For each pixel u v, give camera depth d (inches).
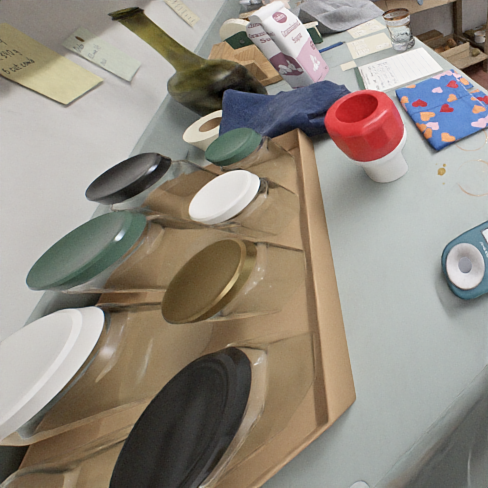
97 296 8.19
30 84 9.81
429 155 12.91
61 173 9.41
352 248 9.67
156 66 17.06
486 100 15.71
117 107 12.87
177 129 15.13
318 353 7.31
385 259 9.25
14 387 4.66
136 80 14.88
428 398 6.52
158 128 13.86
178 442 4.26
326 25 28.58
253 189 8.59
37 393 4.64
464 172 11.88
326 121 8.70
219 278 6.22
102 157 11.01
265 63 22.16
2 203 7.71
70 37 12.32
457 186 11.33
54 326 5.37
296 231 10.29
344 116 9.66
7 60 9.52
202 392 4.70
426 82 17.56
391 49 23.40
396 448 5.96
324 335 6.68
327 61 22.78
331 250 9.69
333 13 28.08
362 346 7.44
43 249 8.01
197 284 6.17
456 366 6.92
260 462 5.92
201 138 13.22
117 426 6.59
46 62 10.74
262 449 6.06
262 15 14.48
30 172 8.64
